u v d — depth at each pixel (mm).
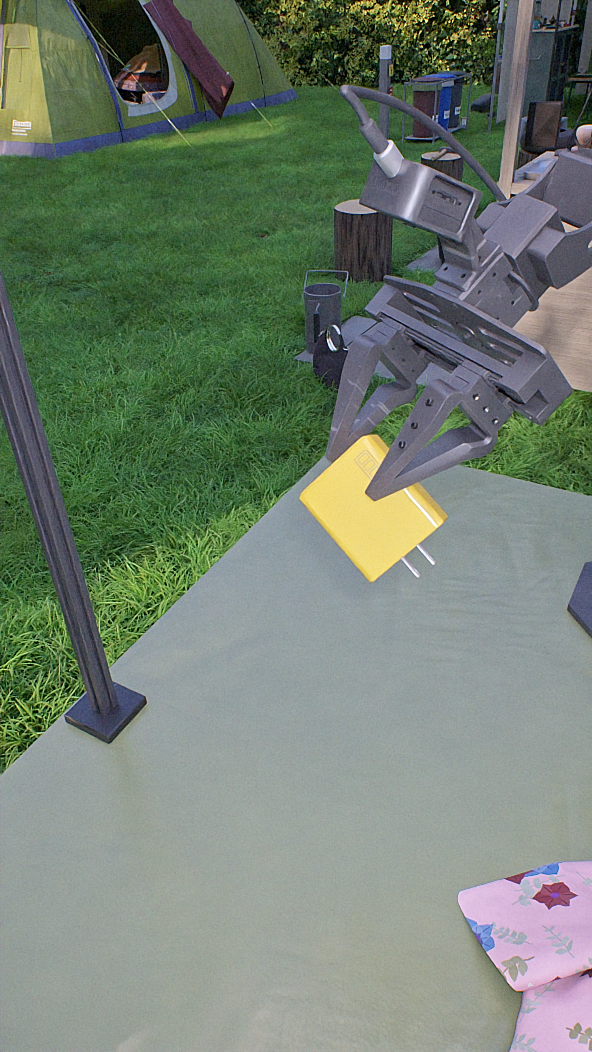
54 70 7687
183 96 9019
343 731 732
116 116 8175
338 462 449
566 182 424
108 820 664
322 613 872
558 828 639
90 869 627
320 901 597
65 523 621
